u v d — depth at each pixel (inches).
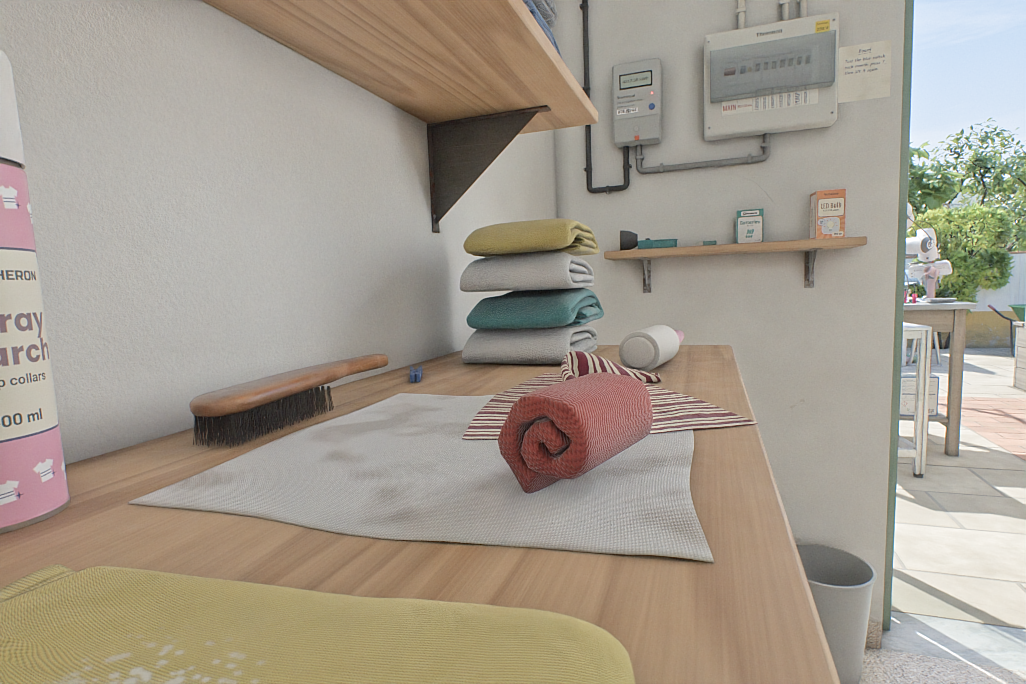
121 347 16.39
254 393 16.37
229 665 5.32
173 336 17.99
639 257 56.28
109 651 6.16
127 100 16.53
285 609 6.67
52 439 11.35
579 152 61.67
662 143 58.55
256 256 21.30
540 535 9.44
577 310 30.70
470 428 16.71
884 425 54.46
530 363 29.86
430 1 19.56
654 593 7.61
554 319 28.98
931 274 116.67
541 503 10.87
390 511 10.74
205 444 16.31
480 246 29.82
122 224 16.41
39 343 11.12
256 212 21.30
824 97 51.05
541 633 5.71
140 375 16.94
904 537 80.55
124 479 13.38
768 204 55.74
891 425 57.31
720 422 16.30
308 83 24.05
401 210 31.34
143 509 11.40
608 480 11.98
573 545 9.02
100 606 7.01
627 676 5.26
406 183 31.86
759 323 57.32
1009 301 262.55
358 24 21.02
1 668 6.04
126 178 16.52
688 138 57.61
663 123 58.28
